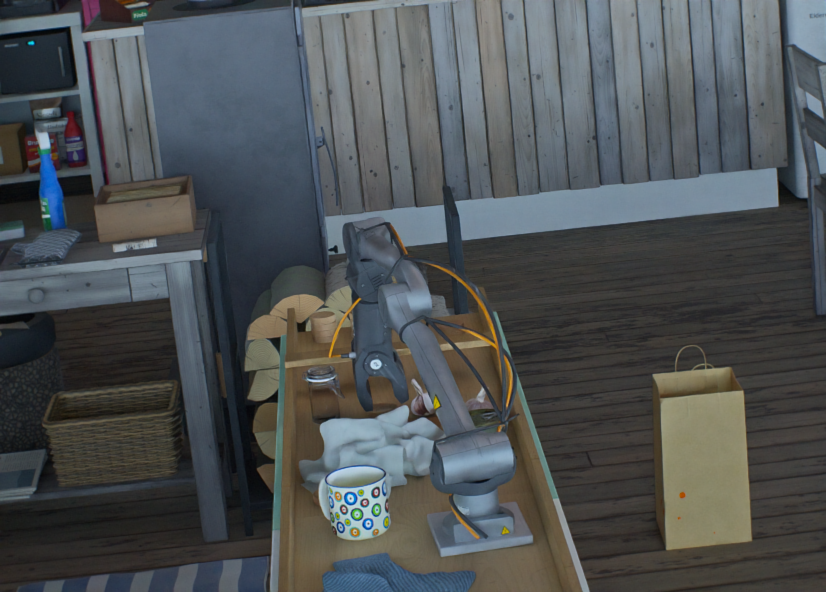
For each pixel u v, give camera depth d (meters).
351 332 3.901
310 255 5.737
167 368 6.423
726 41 7.427
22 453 5.193
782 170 7.849
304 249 5.731
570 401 5.725
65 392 5.138
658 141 7.519
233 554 4.866
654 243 7.340
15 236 5.015
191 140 5.625
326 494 2.968
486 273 7.163
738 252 7.106
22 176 9.067
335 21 7.324
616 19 7.380
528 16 7.358
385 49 7.363
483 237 7.662
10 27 8.862
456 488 2.825
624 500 4.957
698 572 4.492
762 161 7.560
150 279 4.782
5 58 8.937
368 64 7.377
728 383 4.704
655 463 4.746
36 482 4.969
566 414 5.618
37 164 9.100
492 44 7.379
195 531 5.036
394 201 7.522
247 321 5.780
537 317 6.570
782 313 6.341
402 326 3.034
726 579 4.439
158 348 6.652
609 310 6.564
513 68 7.410
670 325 6.337
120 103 7.362
